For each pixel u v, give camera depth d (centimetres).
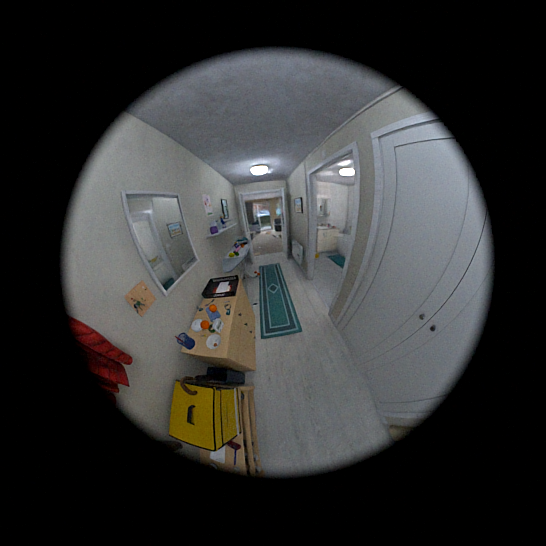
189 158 57.2
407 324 30.3
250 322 112.4
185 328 52.6
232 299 83.8
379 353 45.3
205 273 98.0
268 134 61.3
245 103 21.7
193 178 72.3
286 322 137.6
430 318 17.3
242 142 68.5
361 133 29.2
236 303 82.0
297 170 158.6
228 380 48.0
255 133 57.5
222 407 20.5
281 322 138.3
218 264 132.6
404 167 19.6
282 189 215.8
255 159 114.3
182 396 16.0
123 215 16.9
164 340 32.1
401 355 26.7
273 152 99.5
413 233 28.7
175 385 19.6
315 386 60.4
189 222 75.7
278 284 215.2
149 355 18.8
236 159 103.5
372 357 50.9
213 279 103.7
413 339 23.1
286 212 293.9
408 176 20.2
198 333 53.3
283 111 32.3
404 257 36.5
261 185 246.8
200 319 61.4
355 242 77.9
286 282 219.4
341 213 311.7
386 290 50.6
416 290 28.6
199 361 50.7
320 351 94.5
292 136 65.7
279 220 686.9
